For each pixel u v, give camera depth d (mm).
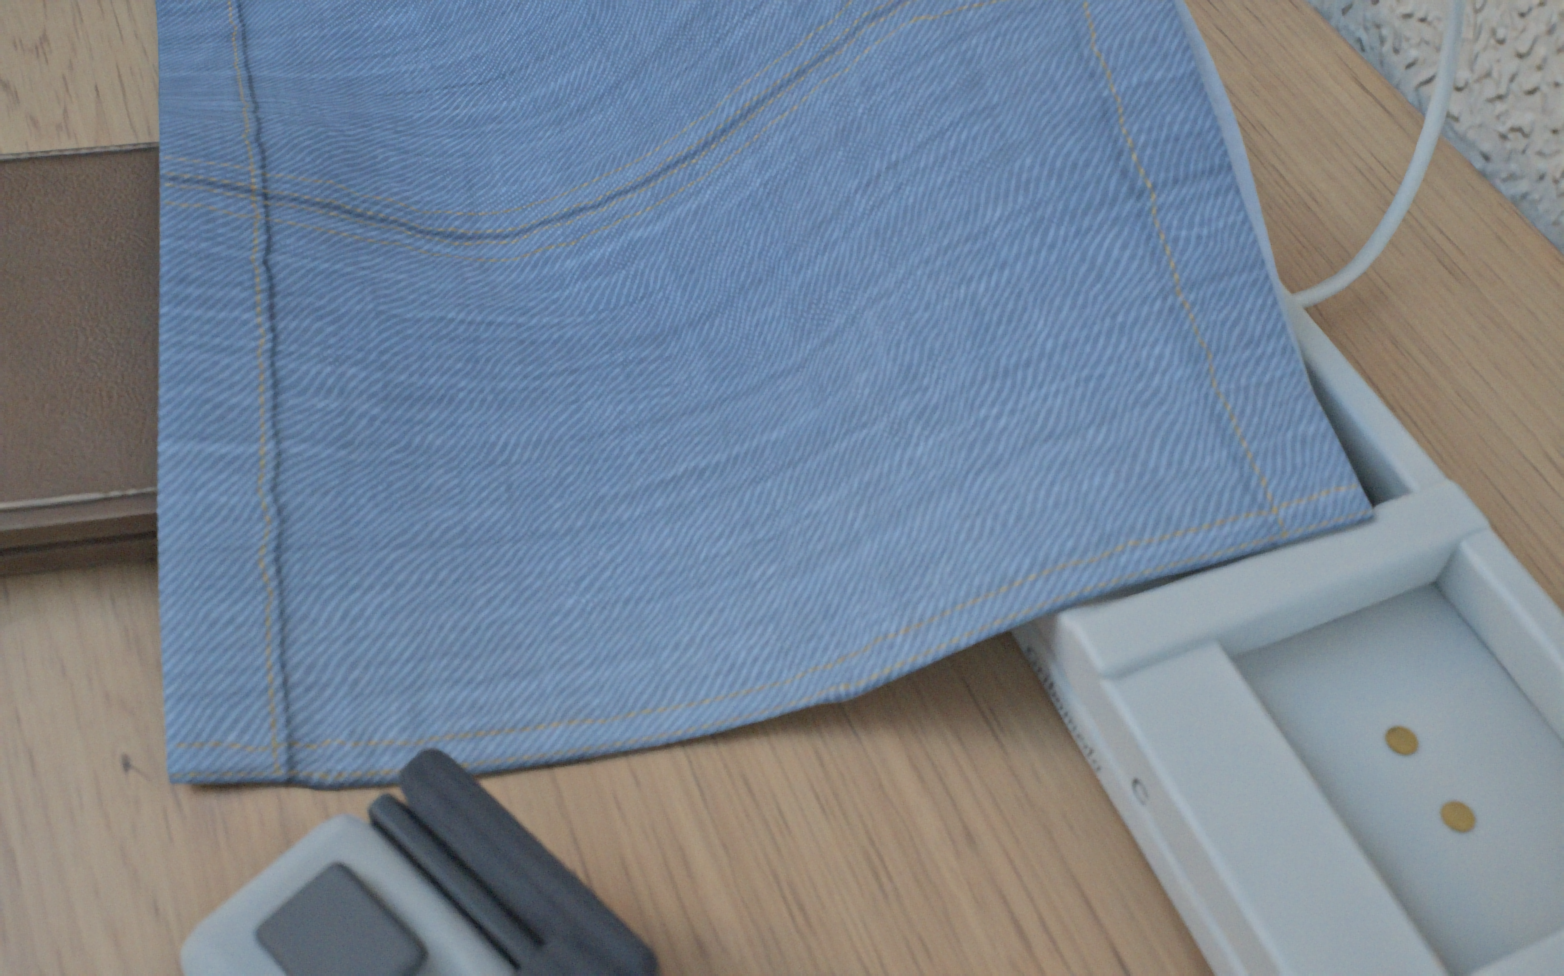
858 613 294
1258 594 280
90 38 414
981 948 271
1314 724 283
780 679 294
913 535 295
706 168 357
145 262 340
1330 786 275
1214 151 310
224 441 302
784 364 334
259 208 339
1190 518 286
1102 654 272
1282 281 371
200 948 228
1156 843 271
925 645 284
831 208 332
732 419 330
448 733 290
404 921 230
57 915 271
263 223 336
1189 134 310
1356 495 291
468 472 322
